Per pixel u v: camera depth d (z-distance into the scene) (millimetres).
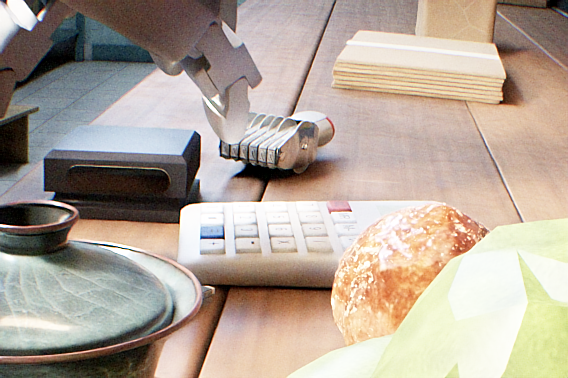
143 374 304
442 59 1101
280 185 687
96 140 600
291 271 509
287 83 1055
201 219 552
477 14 1405
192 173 611
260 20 1581
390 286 386
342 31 1523
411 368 110
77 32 6795
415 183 722
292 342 454
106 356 277
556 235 117
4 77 434
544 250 113
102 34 6964
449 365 108
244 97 512
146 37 434
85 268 299
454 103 1030
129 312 293
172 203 592
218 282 506
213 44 465
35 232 287
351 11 1825
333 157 772
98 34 6963
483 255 117
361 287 394
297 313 485
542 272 110
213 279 505
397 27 1638
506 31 1744
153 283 313
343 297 403
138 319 294
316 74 1125
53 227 290
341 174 727
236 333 458
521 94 1123
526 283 108
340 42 1400
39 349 274
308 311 489
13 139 4318
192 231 541
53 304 282
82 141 596
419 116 949
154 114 868
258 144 684
